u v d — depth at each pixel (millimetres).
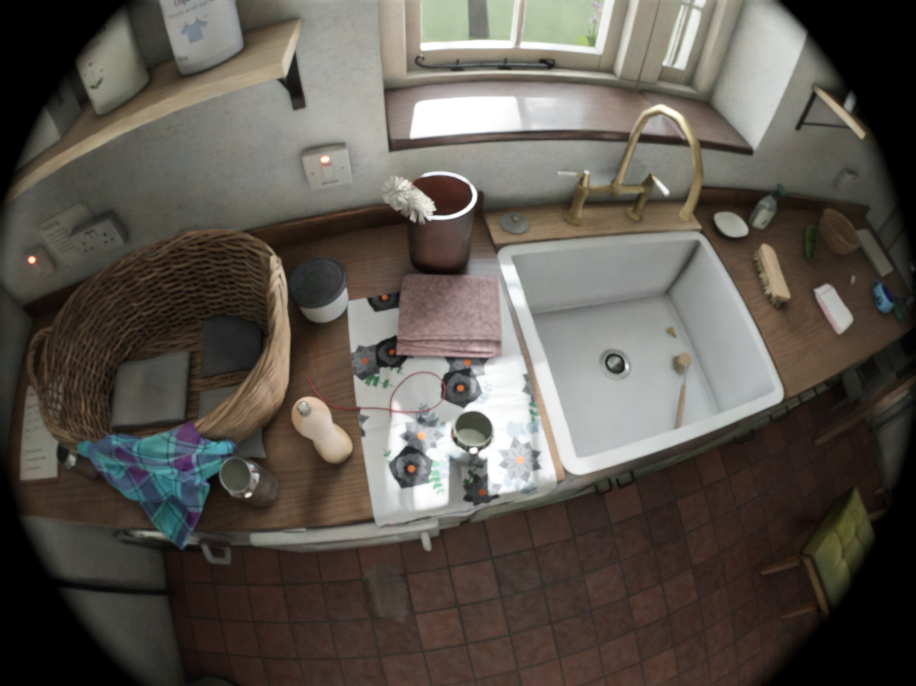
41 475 580
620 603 1302
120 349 711
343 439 645
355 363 769
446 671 1177
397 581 1357
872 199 1118
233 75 373
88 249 690
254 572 1327
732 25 732
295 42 447
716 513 1463
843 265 991
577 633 1249
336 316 812
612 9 772
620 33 839
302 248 906
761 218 977
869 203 1145
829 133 797
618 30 831
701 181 604
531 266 968
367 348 785
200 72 393
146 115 365
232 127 631
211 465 574
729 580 1300
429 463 682
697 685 1054
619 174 856
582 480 790
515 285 878
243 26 466
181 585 1248
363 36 550
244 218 830
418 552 1417
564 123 818
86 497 585
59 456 531
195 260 679
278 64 380
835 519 1022
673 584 1323
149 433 675
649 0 703
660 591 1313
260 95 594
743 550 1362
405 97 854
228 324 773
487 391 748
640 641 1208
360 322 812
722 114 965
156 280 686
